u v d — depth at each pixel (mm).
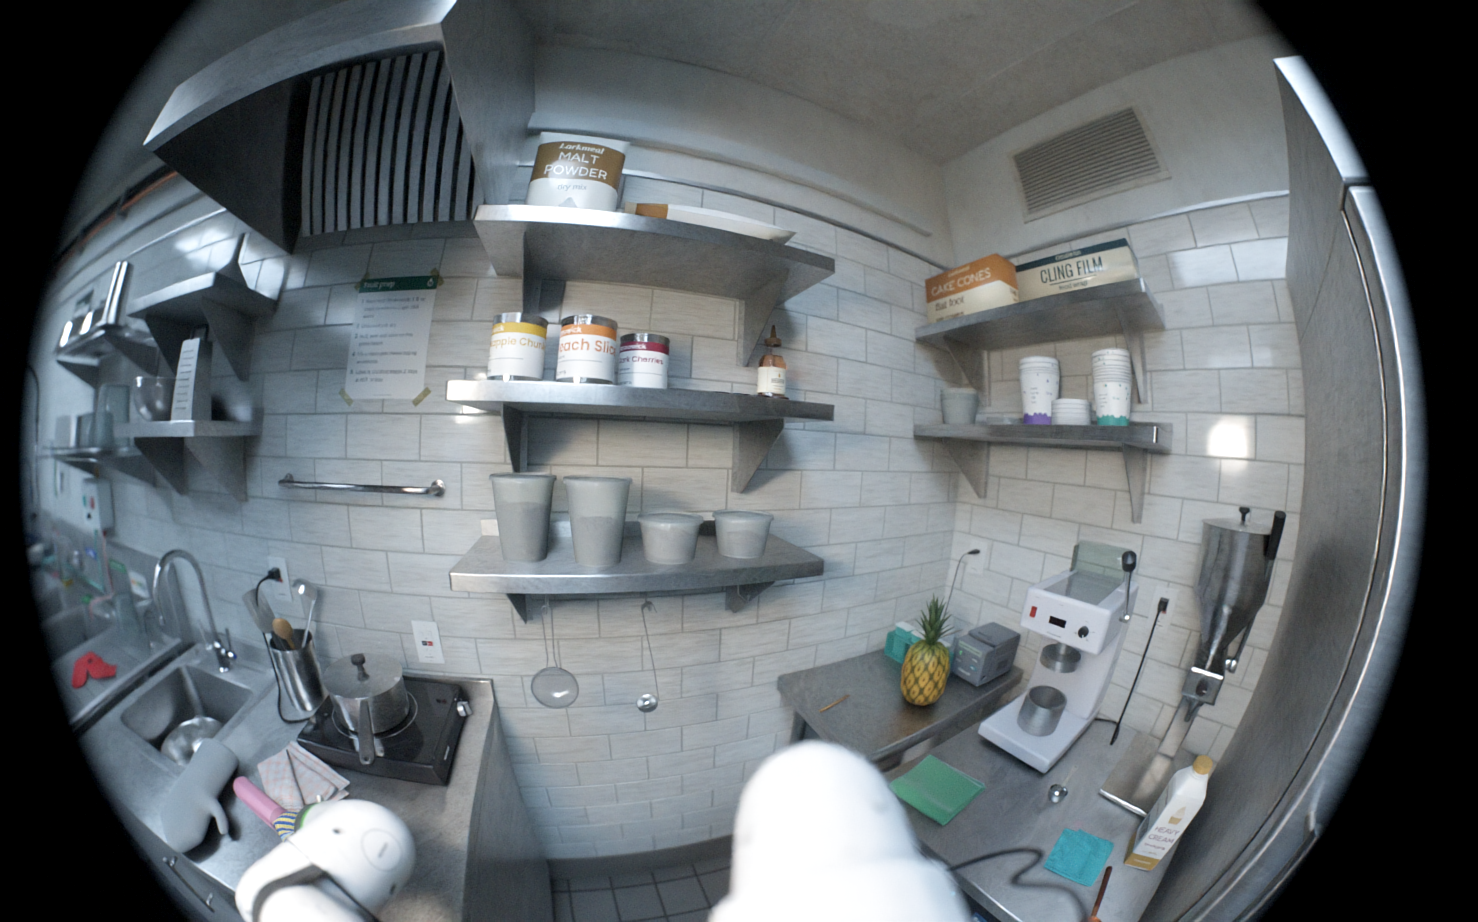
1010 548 1040
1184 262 450
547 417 810
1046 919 184
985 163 994
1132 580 642
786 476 1014
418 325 686
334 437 627
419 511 716
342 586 640
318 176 445
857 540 1110
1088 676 620
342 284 598
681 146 833
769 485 999
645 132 792
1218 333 402
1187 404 513
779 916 90
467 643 761
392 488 646
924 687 808
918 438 1174
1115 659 592
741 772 1040
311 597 562
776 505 1009
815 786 172
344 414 635
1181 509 530
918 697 813
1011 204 942
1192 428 503
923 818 504
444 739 537
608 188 685
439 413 724
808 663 1085
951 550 1274
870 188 1073
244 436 508
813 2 560
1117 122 478
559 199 642
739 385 955
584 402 591
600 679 877
